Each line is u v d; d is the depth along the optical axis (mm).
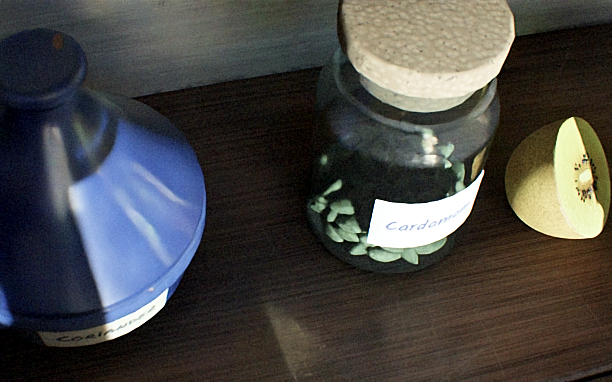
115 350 393
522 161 415
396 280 420
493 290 419
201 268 418
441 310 412
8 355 388
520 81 494
